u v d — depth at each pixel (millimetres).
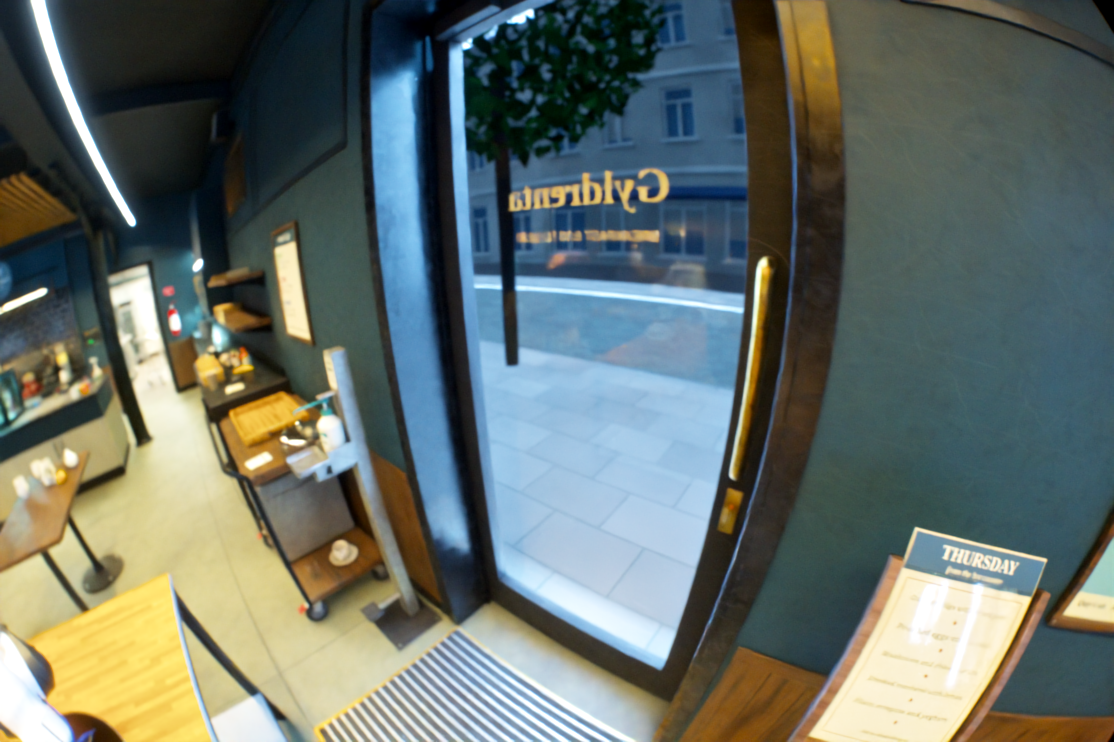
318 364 1602
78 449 2007
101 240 2298
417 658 1372
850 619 455
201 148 2778
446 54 872
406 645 1425
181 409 4000
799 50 295
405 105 907
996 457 268
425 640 1465
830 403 427
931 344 316
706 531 841
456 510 1411
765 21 419
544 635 1496
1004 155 175
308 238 1317
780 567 531
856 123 295
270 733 774
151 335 4949
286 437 1373
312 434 1406
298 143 1197
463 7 734
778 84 462
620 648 1204
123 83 1076
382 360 1156
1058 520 186
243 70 1561
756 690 616
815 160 344
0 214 872
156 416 3794
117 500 2093
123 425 2848
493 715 1139
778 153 515
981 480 287
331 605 1600
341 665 1291
